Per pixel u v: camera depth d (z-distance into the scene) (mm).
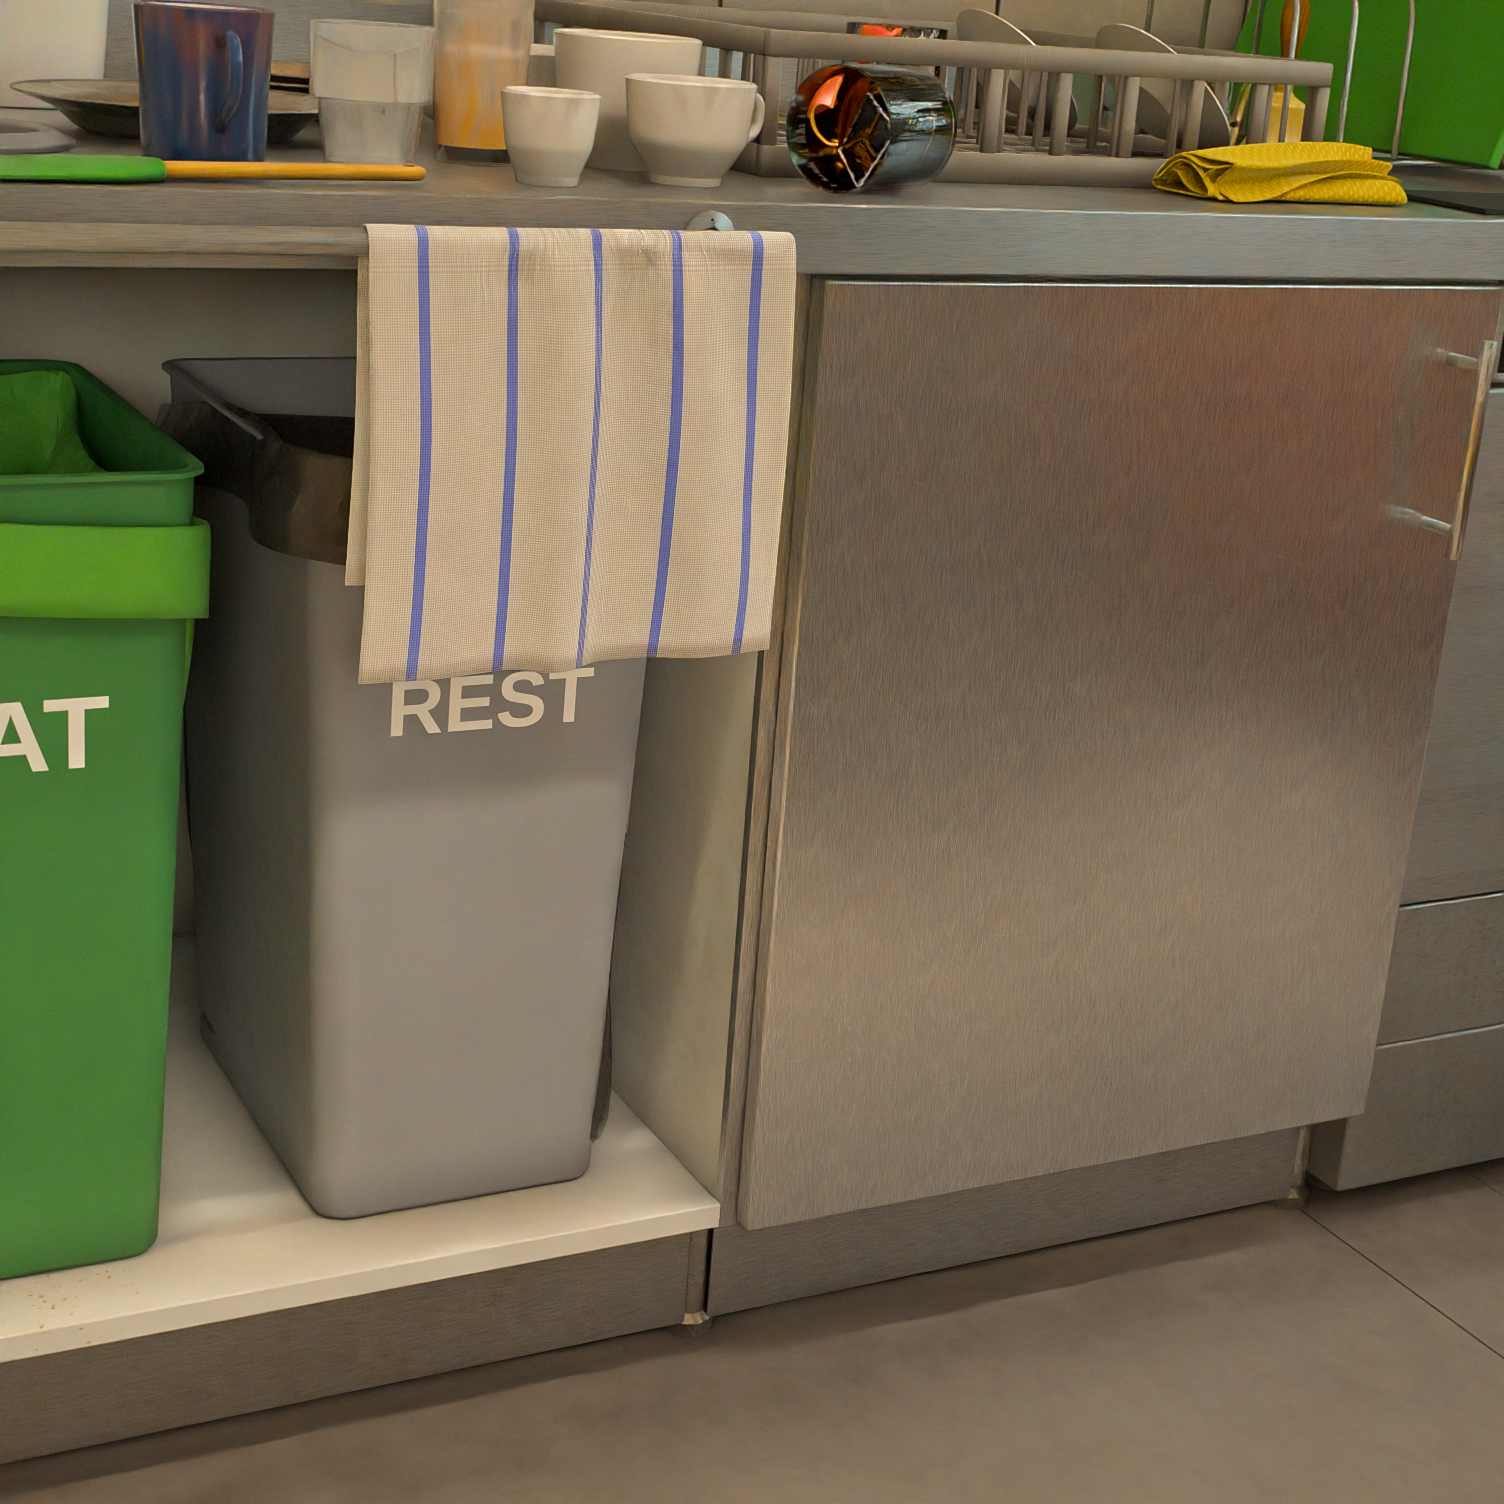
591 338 1455
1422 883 2057
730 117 1576
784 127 2034
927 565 1693
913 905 1781
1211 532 1799
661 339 1483
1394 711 1942
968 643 1730
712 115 1568
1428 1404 1881
